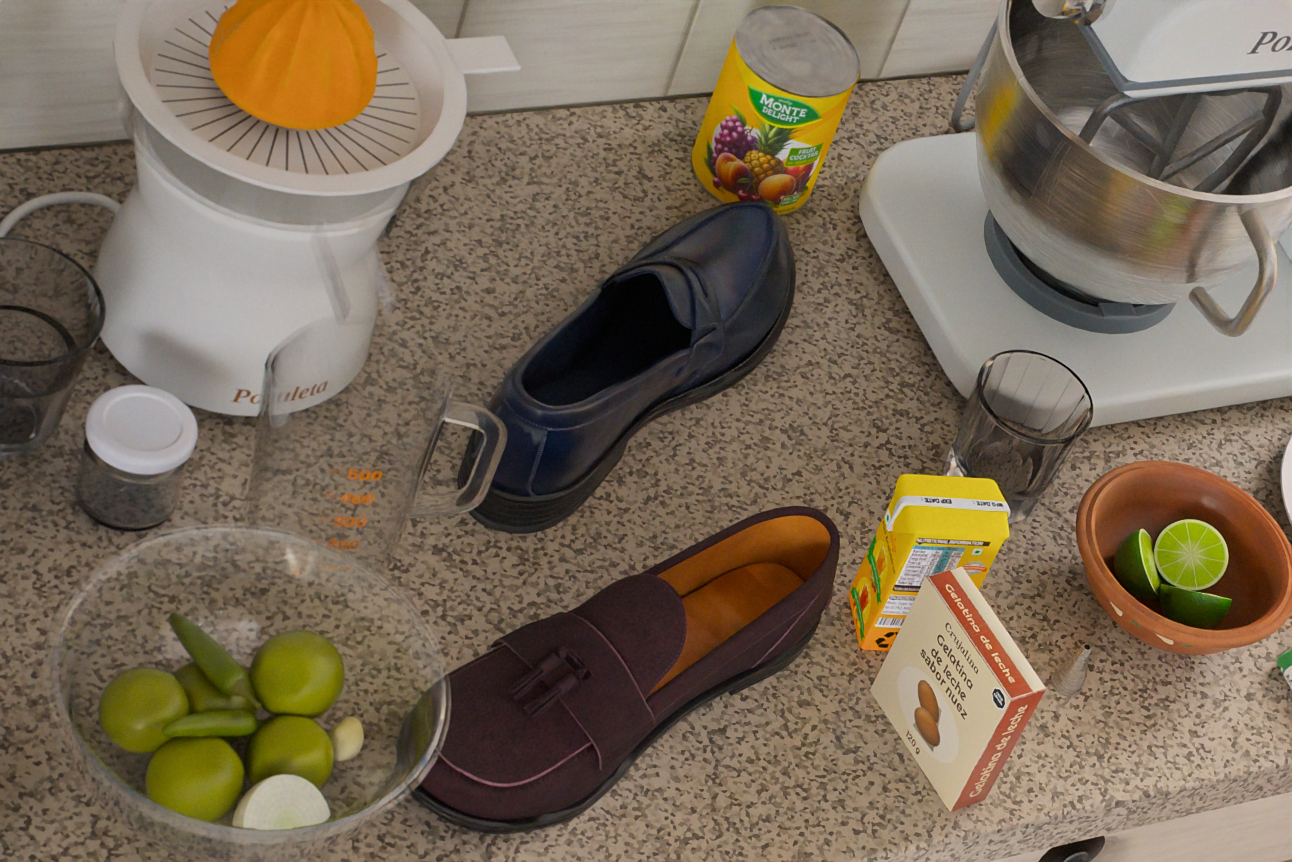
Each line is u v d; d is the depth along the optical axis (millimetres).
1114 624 1947
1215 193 2097
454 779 1679
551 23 2006
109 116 1910
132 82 1688
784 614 1788
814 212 2084
